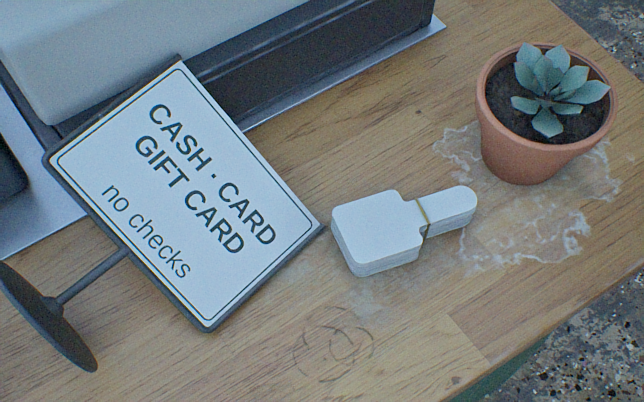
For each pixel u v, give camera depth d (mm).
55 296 652
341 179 705
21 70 546
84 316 645
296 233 666
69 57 562
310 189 700
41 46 537
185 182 623
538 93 628
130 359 628
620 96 749
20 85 569
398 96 746
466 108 741
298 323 643
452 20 790
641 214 691
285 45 669
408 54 769
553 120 619
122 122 601
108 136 596
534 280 662
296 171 708
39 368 624
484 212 691
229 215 639
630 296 1602
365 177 706
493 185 703
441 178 706
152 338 637
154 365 626
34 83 562
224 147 639
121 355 630
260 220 651
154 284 658
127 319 644
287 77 711
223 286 635
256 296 654
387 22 732
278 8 657
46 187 695
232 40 651
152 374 623
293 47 678
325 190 700
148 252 608
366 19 707
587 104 638
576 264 668
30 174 701
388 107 741
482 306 651
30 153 711
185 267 621
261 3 638
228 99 686
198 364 627
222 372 624
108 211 594
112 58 590
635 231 683
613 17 1943
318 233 674
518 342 637
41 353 630
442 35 781
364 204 654
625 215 690
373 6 696
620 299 1599
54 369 624
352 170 709
